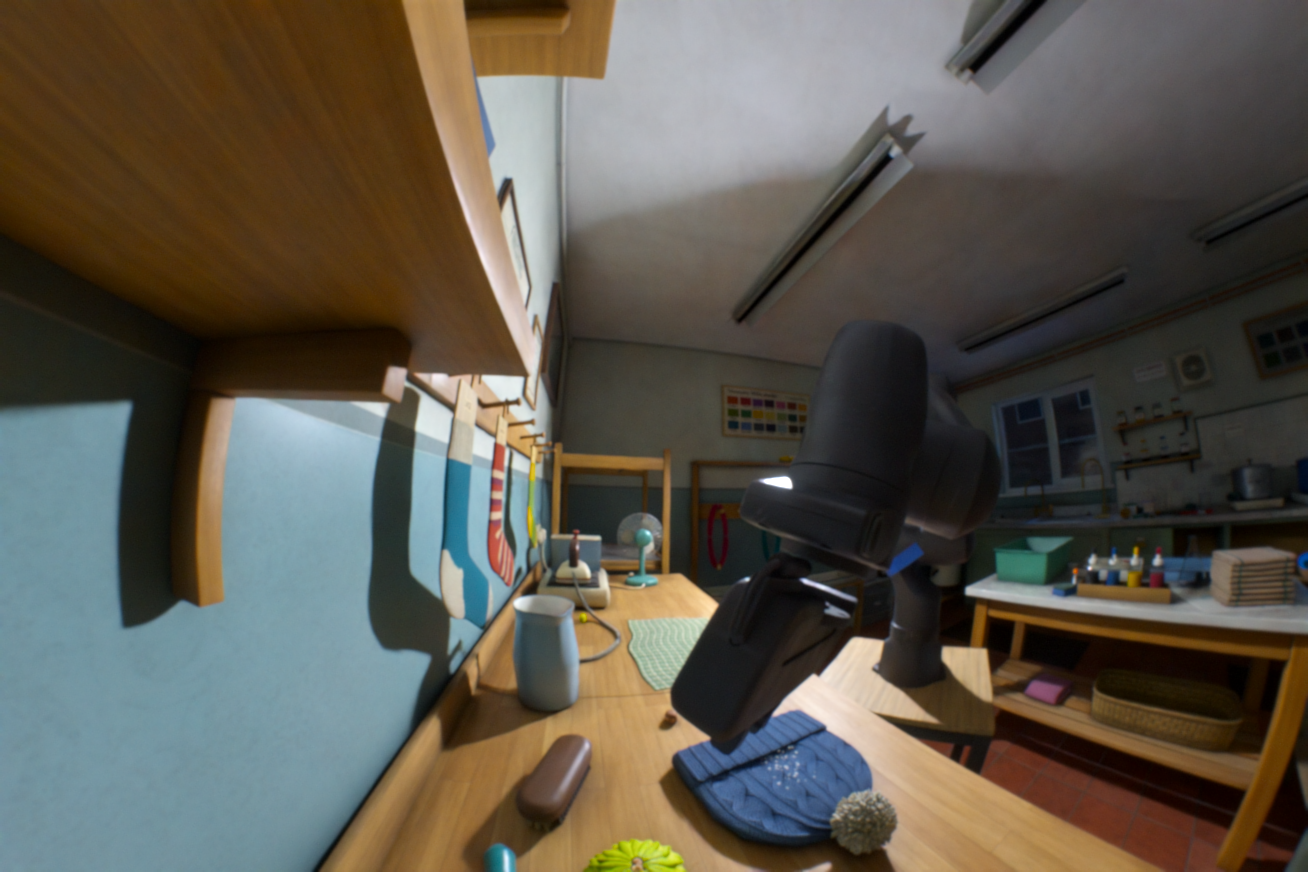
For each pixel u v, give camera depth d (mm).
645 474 2362
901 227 1214
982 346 2045
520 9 143
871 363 190
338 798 104
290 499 155
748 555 2609
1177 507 751
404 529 334
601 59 215
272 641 111
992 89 405
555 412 2079
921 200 1022
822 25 460
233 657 77
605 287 1934
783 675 137
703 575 2501
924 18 337
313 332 97
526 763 293
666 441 2626
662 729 402
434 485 428
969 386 2967
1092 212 635
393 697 239
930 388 343
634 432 2582
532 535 935
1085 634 1096
